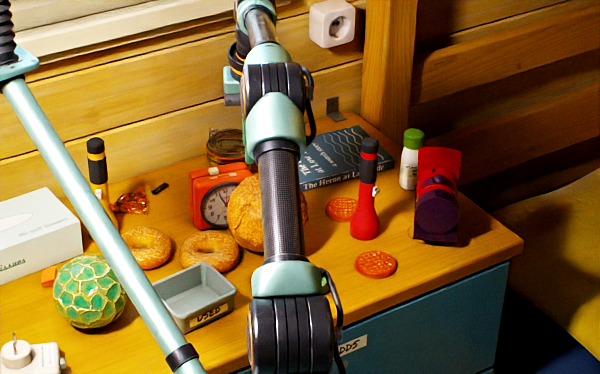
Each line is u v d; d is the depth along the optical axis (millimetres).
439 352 1742
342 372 1049
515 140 2263
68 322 1508
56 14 1640
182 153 1889
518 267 2084
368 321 1608
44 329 1526
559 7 2232
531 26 2141
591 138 2403
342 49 1972
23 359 1417
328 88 1998
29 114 1191
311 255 1677
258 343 1007
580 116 2342
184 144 1882
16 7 1560
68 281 1473
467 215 1772
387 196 1812
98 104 1751
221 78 1857
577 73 2365
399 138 2045
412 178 1813
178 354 1102
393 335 1656
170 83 1806
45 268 1637
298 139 1111
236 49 1481
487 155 2237
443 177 1684
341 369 1050
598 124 2390
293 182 1094
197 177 1692
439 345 1733
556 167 2485
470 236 1726
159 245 1643
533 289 2051
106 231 1147
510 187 2429
